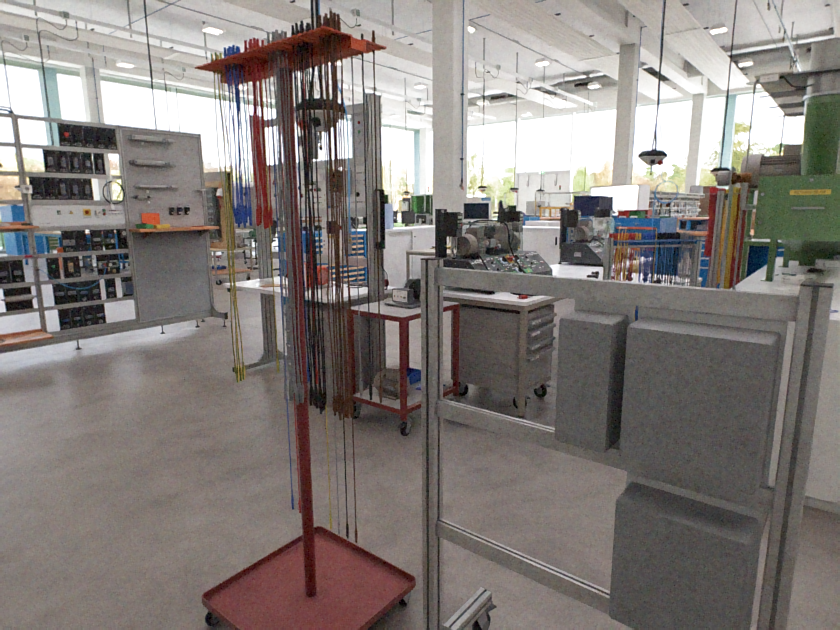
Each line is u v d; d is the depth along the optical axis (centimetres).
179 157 573.2
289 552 197.2
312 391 150.0
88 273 1135.3
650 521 94.7
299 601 172.5
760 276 352.5
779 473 87.3
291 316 149.9
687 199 2010.8
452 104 899.4
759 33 1713.3
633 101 1574.8
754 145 3381.2
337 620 164.5
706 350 84.9
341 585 179.7
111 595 187.0
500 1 1185.7
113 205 523.5
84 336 519.7
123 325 546.8
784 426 85.9
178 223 580.3
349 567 188.7
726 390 84.0
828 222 255.5
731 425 84.3
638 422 93.5
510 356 346.1
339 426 330.5
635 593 98.5
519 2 1184.7
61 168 490.7
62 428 330.3
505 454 291.6
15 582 193.9
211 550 211.3
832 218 254.4
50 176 484.1
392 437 314.1
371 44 133.2
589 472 271.2
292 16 1311.6
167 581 193.9
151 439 313.7
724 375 83.9
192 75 2030.2
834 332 222.4
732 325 89.9
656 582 95.7
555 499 246.4
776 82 270.1
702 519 91.8
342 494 252.0
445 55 893.8
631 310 99.9
